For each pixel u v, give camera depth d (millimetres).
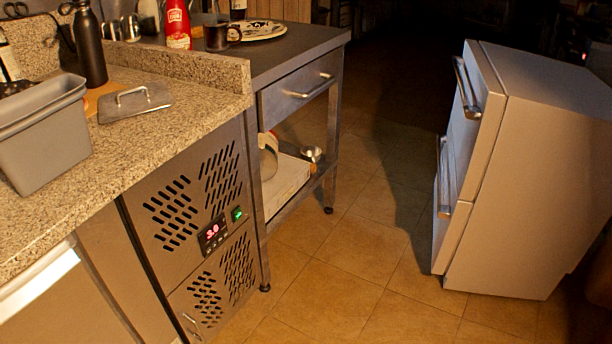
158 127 654
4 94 585
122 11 1214
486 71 1009
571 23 2130
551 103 845
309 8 2342
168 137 623
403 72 3290
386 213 1729
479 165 1005
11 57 770
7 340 415
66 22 983
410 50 3899
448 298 1319
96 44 767
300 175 1360
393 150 2183
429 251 1527
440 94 2909
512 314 1224
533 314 1210
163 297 773
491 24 4836
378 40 4169
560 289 1294
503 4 4969
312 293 1354
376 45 3986
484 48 1225
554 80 1013
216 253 897
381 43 4066
